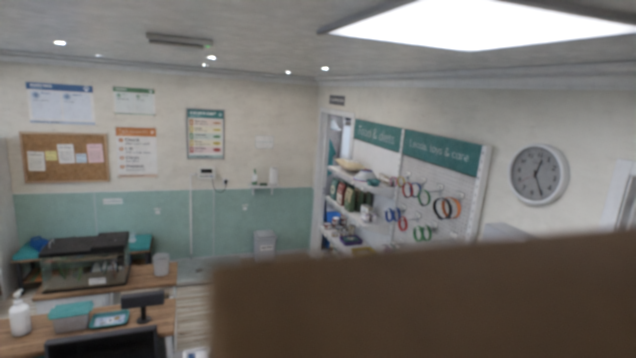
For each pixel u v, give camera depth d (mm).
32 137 3817
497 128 2025
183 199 4491
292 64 2651
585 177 1587
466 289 100
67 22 1352
